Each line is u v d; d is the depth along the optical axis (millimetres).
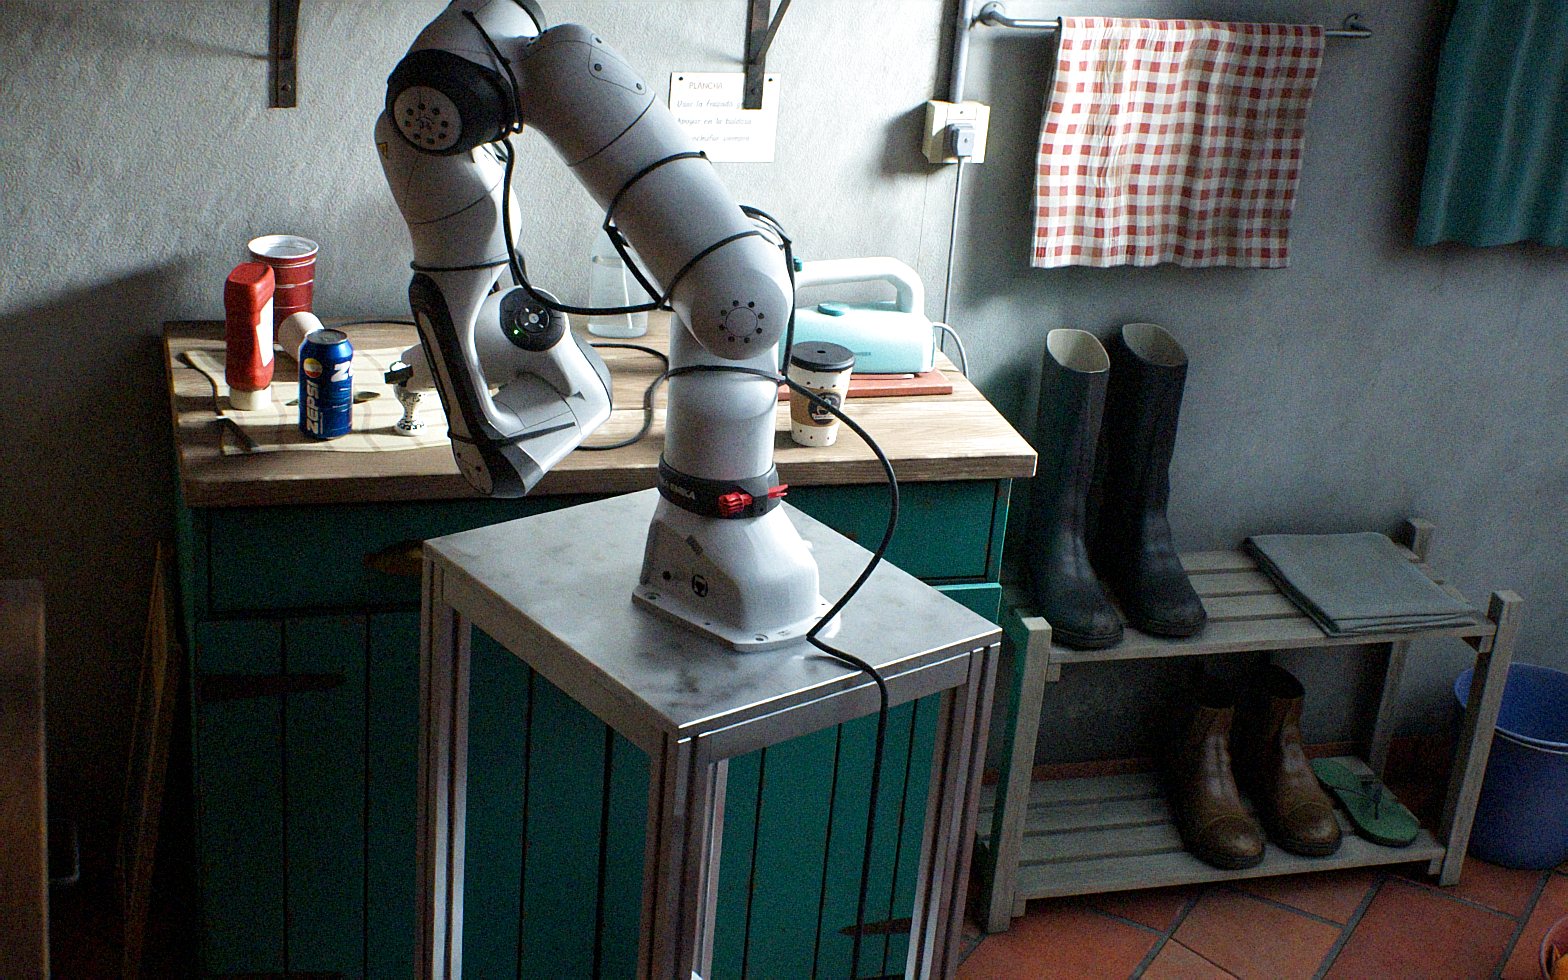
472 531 2564
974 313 3447
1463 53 3409
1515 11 3402
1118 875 3553
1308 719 3926
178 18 2961
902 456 2890
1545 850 3777
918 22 3242
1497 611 3547
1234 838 3578
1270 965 3490
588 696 2332
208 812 2845
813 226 3321
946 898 2566
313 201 3106
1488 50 3427
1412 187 3569
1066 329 3455
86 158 2999
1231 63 3331
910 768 3108
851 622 2442
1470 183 3510
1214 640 3417
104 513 3197
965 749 2493
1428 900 3689
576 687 2346
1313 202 3531
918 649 2400
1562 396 3807
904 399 3065
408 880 2963
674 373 2391
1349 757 3948
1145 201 3372
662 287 2300
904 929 3212
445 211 2339
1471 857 3820
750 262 2255
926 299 3416
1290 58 3352
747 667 2332
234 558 2746
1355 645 3892
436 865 2658
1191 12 3350
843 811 3105
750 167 3259
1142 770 3866
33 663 2149
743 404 2369
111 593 3246
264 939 2938
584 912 3056
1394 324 3659
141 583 3253
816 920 3164
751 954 3157
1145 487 3473
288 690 2808
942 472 2910
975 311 3446
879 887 3171
